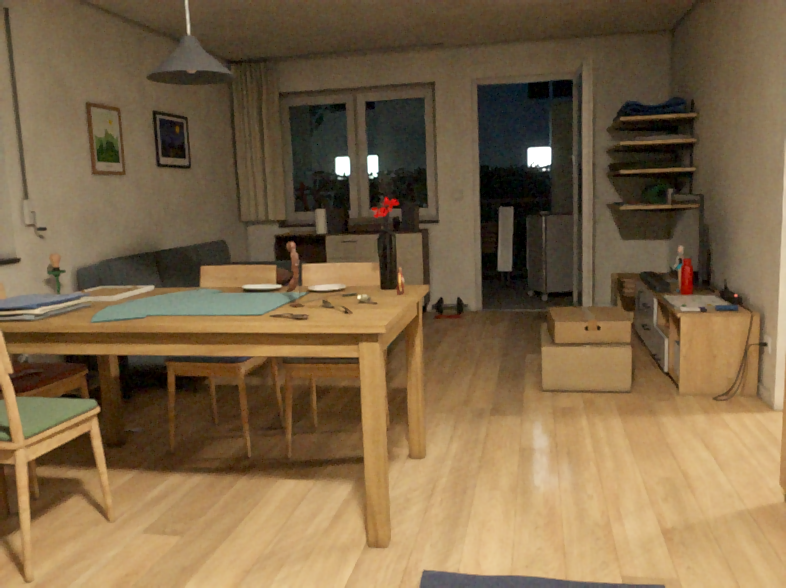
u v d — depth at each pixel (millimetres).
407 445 3198
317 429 3463
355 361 2963
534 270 7267
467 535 2341
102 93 4683
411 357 2968
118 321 2365
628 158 6201
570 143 7524
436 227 6627
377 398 2203
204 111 6135
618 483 2700
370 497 2258
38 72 4074
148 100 5244
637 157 6185
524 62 6250
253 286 3069
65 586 2112
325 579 2103
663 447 3049
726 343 3707
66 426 2299
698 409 3541
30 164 4007
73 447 3331
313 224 6835
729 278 4319
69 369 2954
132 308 2615
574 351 3884
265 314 2394
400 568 2151
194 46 2547
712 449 3002
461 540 2309
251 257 7036
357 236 6360
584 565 2125
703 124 4947
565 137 7525
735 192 4168
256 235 6990
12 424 2098
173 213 5598
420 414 2998
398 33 5765
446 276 6679
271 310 2460
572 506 2522
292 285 2527
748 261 3925
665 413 3498
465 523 2426
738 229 4115
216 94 6369
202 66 2474
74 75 4397
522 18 5407
